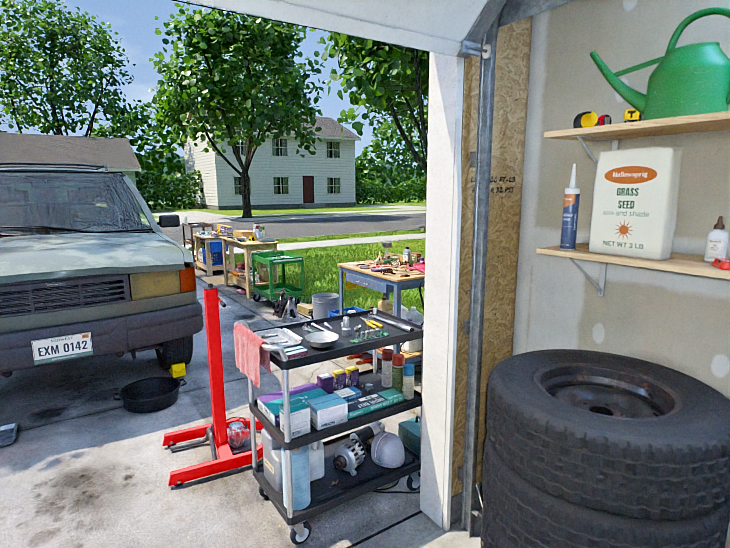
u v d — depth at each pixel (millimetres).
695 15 1303
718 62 1251
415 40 1553
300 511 2007
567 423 1207
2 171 4222
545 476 1245
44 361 2780
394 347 3569
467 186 1863
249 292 6409
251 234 7116
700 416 1229
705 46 1274
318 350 1983
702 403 1307
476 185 1815
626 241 1458
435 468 2101
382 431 2534
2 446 2784
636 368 1573
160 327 3166
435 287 1970
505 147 1950
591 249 1561
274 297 5808
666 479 1122
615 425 1181
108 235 3918
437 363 2011
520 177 2033
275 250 6527
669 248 1403
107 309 3005
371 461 2370
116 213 5230
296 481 1985
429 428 2106
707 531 1180
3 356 2678
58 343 2805
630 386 1551
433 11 1493
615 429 1166
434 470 2108
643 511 1147
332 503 2046
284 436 1956
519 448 1307
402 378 2348
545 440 1231
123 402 3232
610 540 1183
